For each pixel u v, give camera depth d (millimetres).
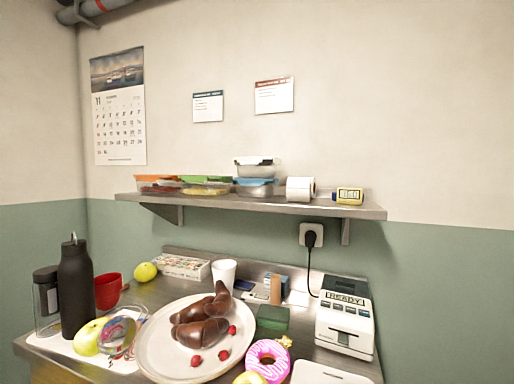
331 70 717
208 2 851
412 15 631
